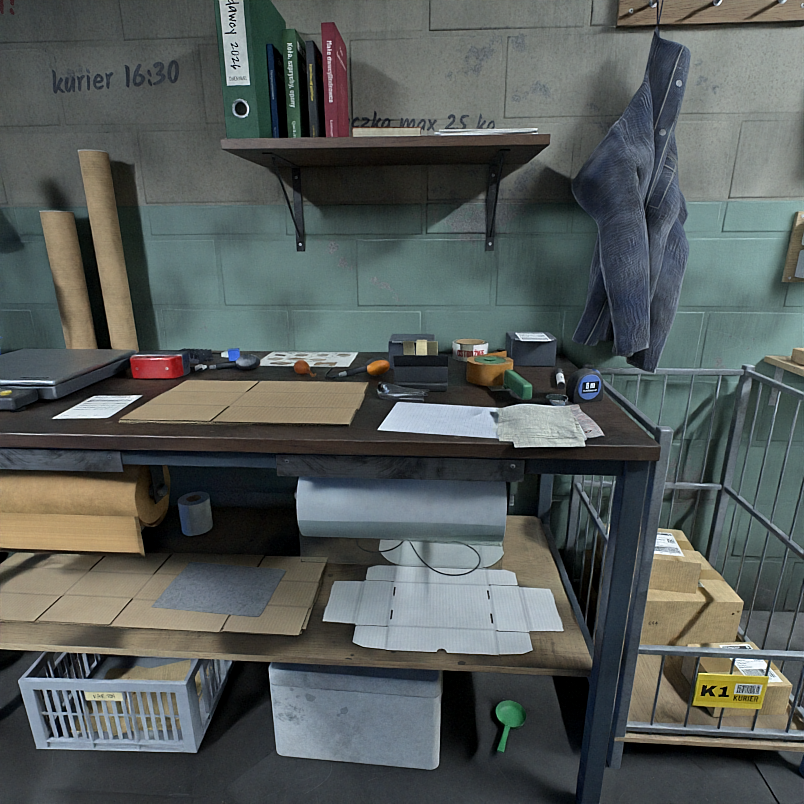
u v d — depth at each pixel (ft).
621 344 4.444
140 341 5.296
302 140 3.734
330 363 4.677
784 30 4.177
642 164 4.054
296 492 3.524
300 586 4.299
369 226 4.820
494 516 3.206
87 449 3.130
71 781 3.981
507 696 4.701
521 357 4.525
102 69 4.580
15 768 4.080
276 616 3.960
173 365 4.123
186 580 4.368
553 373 4.311
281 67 4.080
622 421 3.186
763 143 4.419
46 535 3.541
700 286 4.793
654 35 3.994
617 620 3.214
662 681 4.452
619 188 4.131
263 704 4.631
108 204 4.631
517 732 4.359
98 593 4.225
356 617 3.982
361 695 3.894
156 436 2.986
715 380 5.041
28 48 4.571
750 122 4.380
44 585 4.325
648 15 4.155
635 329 4.374
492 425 3.125
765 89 4.304
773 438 5.170
